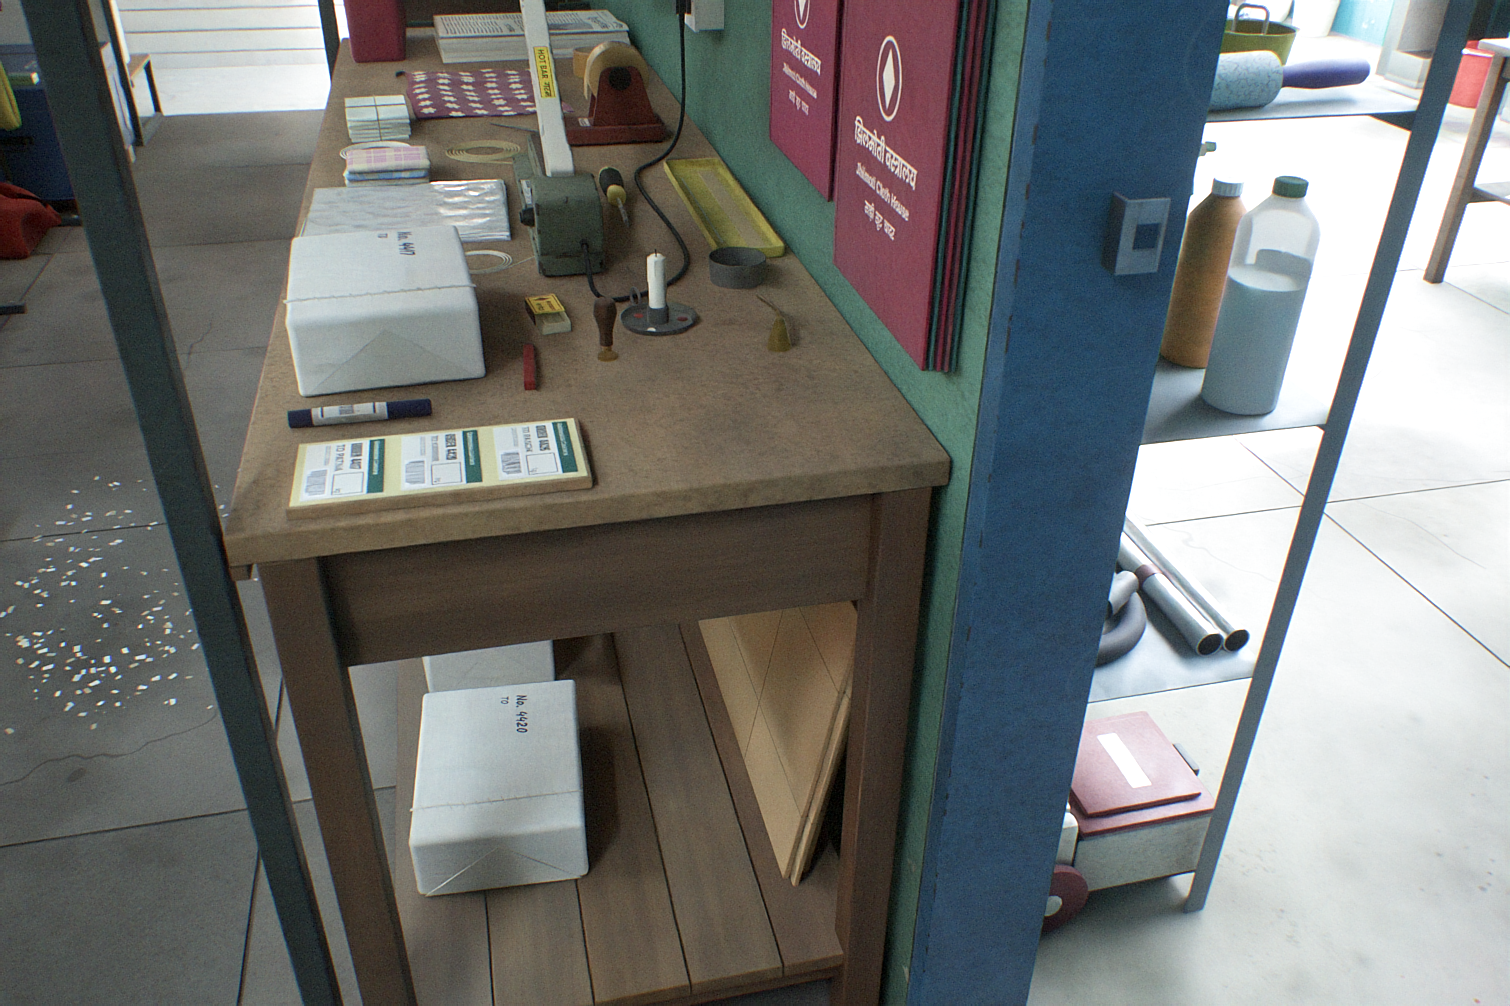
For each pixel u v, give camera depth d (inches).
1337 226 175.16
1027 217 37.80
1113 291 39.94
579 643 79.87
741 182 74.53
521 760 64.90
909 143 42.32
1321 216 178.71
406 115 80.52
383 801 76.16
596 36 103.85
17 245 154.51
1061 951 67.37
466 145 79.78
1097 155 37.29
